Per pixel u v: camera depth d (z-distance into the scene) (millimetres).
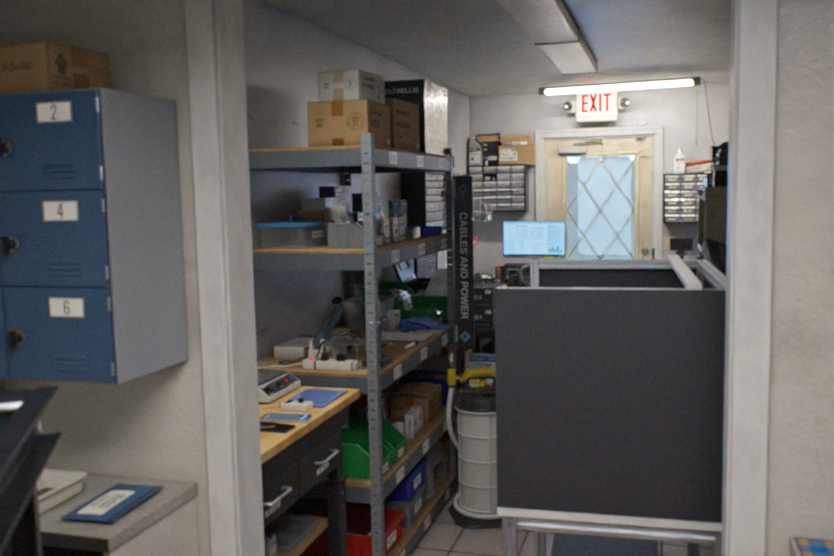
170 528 1949
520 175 7102
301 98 3958
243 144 2031
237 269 2009
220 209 1942
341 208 4085
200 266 1970
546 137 7152
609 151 7054
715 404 2041
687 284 2032
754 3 1570
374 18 3983
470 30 4329
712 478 2061
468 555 3664
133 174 1801
